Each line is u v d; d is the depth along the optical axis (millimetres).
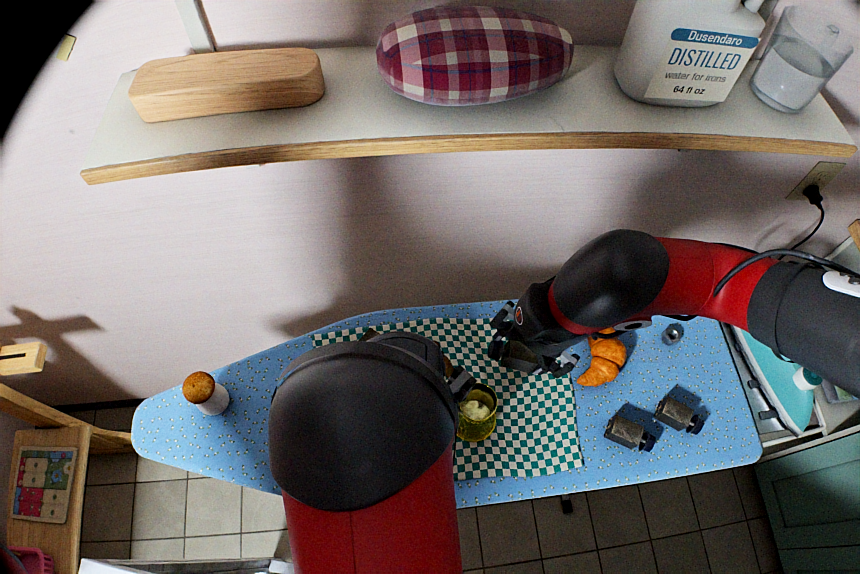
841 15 556
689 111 550
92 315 1033
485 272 1119
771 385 830
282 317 1187
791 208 1021
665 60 481
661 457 778
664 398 799
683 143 536
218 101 468
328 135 481
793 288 381
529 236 1007
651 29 464
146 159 454
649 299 440
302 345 808
